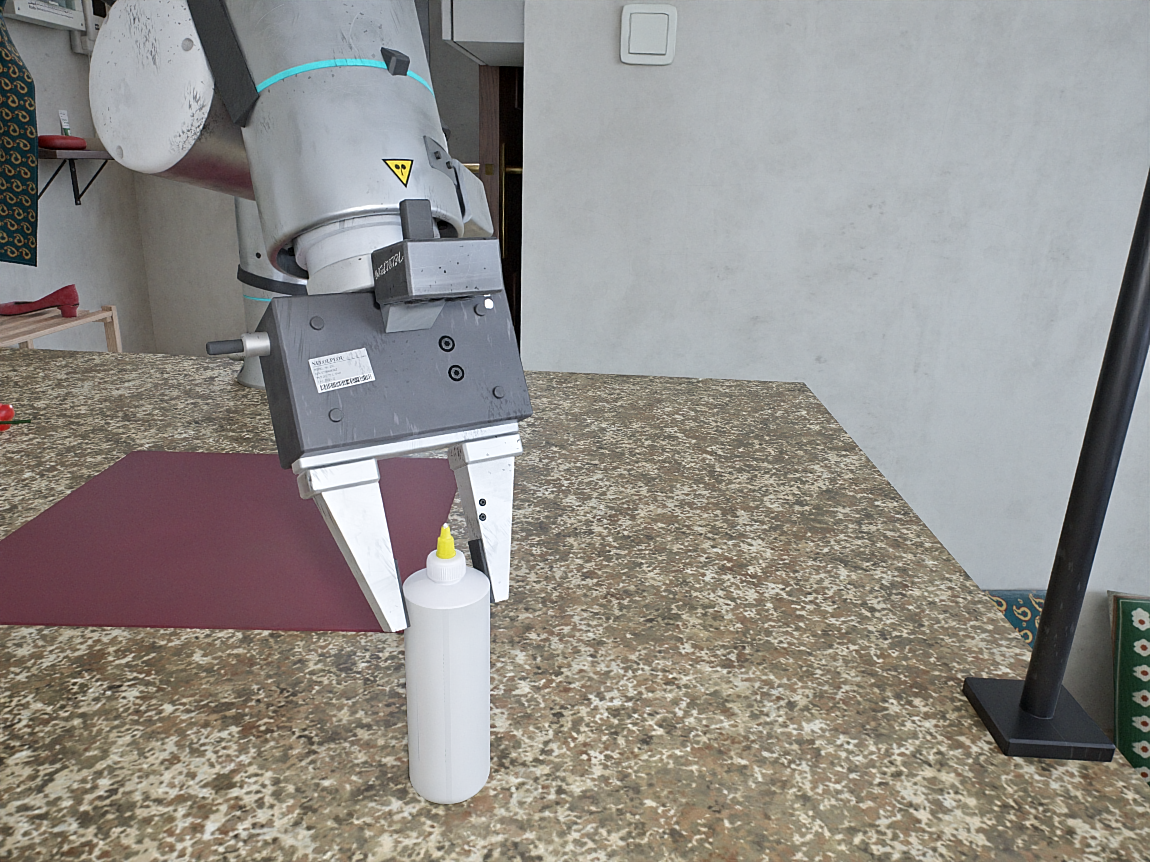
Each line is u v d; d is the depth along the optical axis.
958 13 1.168
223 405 1.029
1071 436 1.350
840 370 1.340
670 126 1.240
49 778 0.416
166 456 0.847
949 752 0.457
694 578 0.639
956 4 1.165
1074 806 0.421
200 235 2.949
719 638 0.559
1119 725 1.385
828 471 0.875
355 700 0.483
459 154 4.960
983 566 1.433
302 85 0.366
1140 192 1.227
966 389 1.337
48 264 2.492
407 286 0.316
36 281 2.445
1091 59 1.176
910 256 1.277
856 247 1.278
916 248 1.273
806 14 1.181
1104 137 1.206
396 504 0.750
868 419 1.363
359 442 0.362
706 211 1.275
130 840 0.381
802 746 0.458
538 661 0.527
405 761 0.436
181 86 0.409
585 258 1.310
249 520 0.708
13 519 0.700
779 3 1.179
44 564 0.622
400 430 0.372
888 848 0.391
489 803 0.410
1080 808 0.420
